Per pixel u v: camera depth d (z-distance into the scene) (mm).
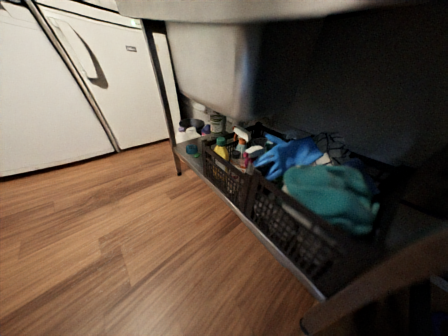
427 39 551
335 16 649
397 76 601
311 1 223
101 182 1068
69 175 1108
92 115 1101
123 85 1123
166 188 1049
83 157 1169
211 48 488
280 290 661
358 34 633
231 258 732
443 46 539
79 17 918
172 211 910
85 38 952
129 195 990
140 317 591
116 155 1312
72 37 900
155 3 495
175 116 1464
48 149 1051
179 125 1397
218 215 904
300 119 881
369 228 375
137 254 733
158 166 1229
